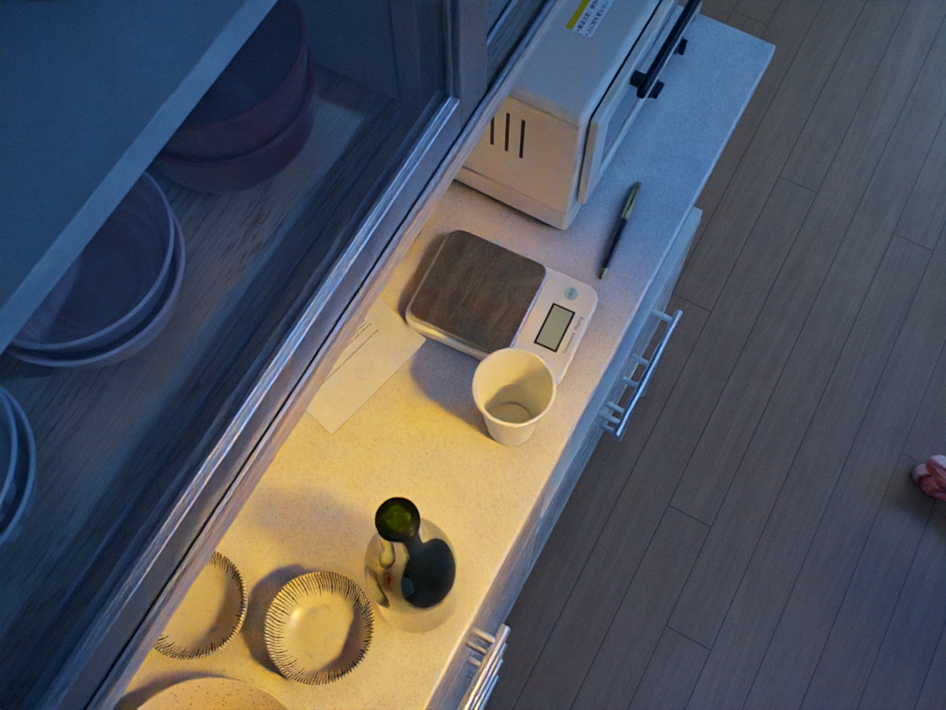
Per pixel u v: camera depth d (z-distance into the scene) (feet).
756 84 4.120
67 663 1.564
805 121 7.547
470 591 3.328
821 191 7.314
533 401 3.475
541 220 3.801
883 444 6.581
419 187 2.005
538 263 3.690
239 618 3.243
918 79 7.693
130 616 1.655
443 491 3.457
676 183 3.927
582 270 3.782
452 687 4.331
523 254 3.808
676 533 6.358
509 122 3.362
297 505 3.439
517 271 3.677
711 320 6.922
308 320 1.806
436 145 1.983
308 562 3.365
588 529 6.369
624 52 3.267
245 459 1.810
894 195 7.301
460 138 2.076
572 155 3.338
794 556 6.302
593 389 3.604
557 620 6.154
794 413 6.663
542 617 6.161
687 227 5.253
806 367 6.788
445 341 3.628
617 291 3.748
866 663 6.055
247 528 3.409
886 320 6.921
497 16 2.191
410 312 3.651
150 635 1.724
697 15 4.242
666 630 6.131
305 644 3.247
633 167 3.955
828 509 6.416
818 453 6.558
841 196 7.298
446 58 1.871
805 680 6.018
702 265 7.085
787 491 6.461
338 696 3.202
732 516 6.399
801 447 6.573
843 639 6.109
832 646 6.093
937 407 6.678
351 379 3.613
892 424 6.633
